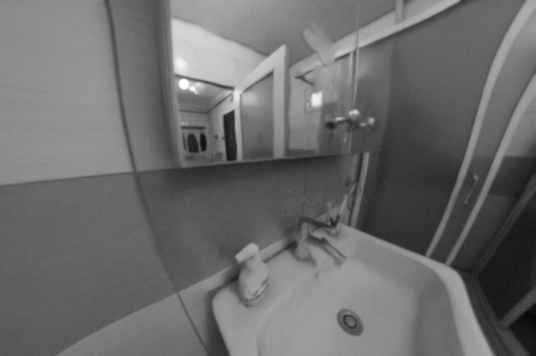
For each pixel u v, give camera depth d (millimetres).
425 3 790
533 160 620
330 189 569
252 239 348
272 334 270
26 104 109
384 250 441
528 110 608
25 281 128
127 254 189
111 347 189
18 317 130
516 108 336
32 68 107
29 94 109
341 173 607
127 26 138
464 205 424
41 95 113
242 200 304
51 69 113
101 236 166
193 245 254
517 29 314
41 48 108
